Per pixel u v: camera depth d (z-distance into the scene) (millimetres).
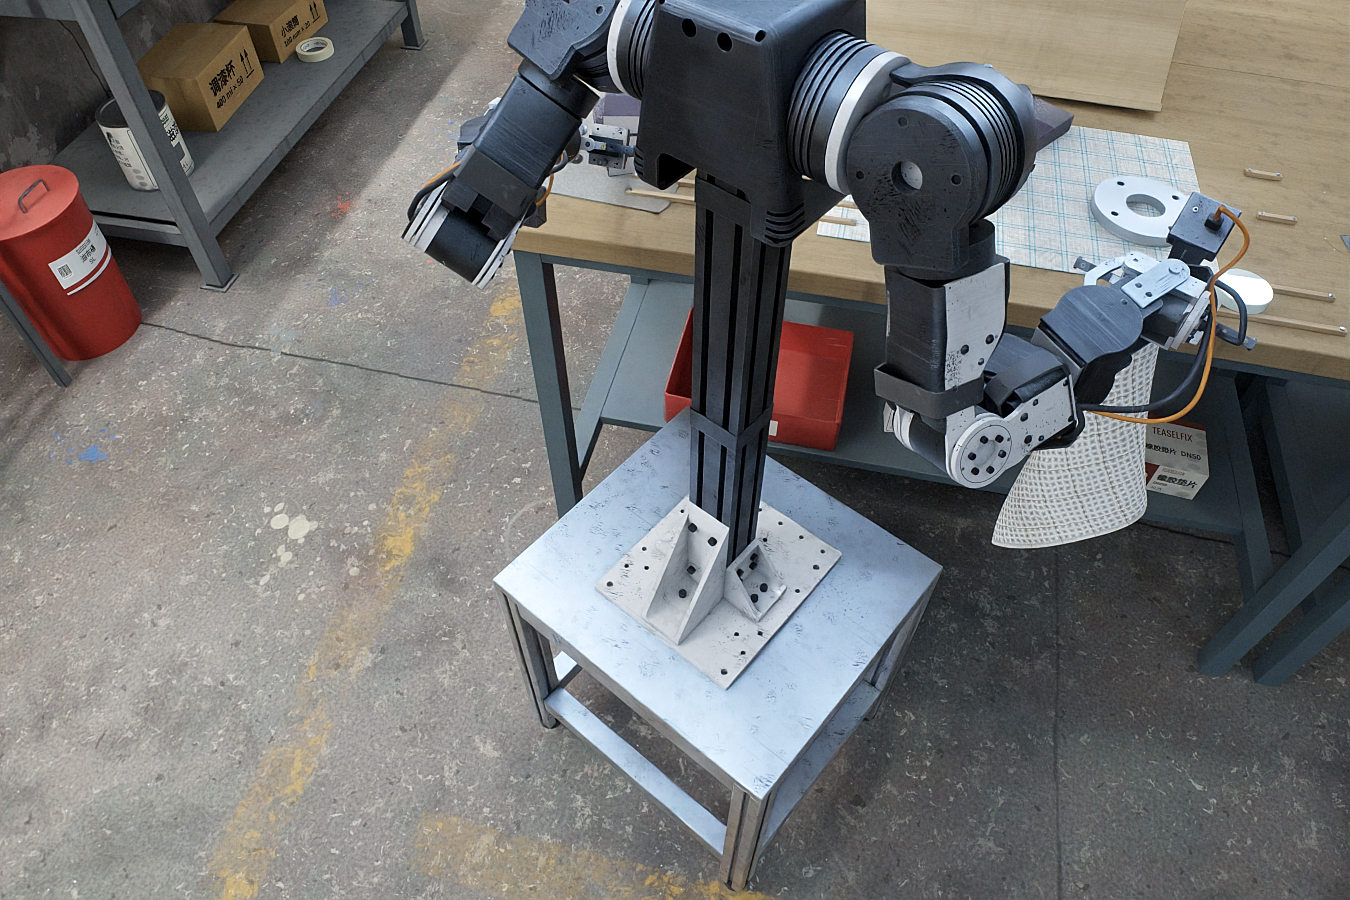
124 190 2286
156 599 1723
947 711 1578
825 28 600
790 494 1289
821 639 1148
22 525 1830
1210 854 1419
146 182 2258
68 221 1909
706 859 1428
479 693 1605
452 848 1439
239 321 2206
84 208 1967
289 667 1635
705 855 1432
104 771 1512
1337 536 1266
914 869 1415
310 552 1789
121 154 2198
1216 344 1030
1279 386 1758
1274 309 1049
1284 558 1766
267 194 2531
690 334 1818
